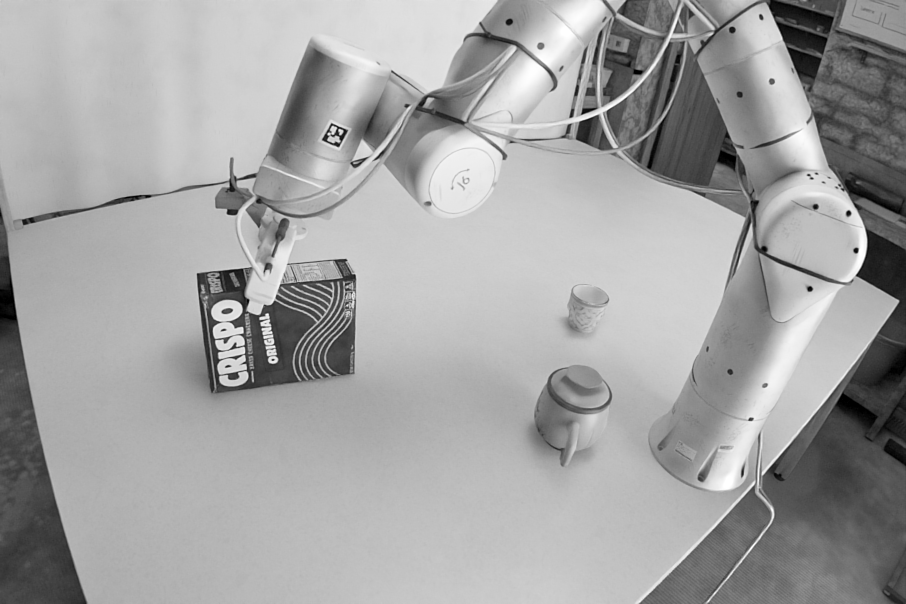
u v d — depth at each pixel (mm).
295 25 1309
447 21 1574
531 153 1906
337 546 613
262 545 599
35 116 1051
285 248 642
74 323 867
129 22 1069
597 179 1774
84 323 871
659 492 731
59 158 1127
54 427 683
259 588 555
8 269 2259
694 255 1390
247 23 1244
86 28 1021
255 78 1338
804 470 1827
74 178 1166
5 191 1043
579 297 1046
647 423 844
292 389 814
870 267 2193
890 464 1892
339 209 1338
